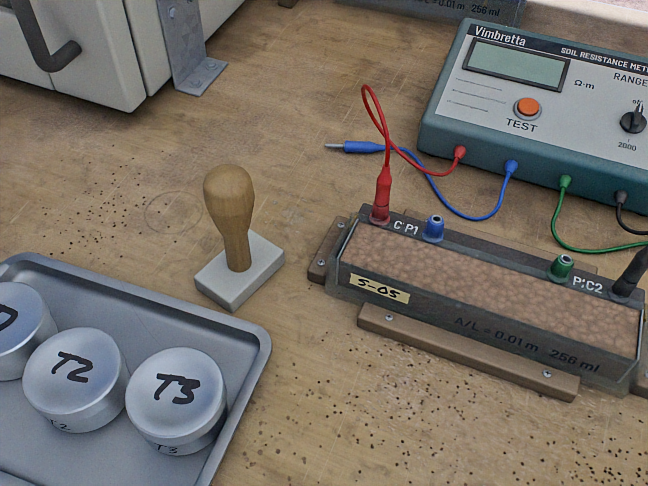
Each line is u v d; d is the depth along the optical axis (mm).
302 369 408
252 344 416
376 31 671
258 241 458
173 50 569
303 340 422
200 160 536
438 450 375
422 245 430
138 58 535
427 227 442
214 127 564
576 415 390
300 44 652
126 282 432
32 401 351
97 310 434
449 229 458
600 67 519
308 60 634
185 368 367
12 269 443
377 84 610
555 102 507
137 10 507
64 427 368
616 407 394
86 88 545
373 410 391
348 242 431
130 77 529
